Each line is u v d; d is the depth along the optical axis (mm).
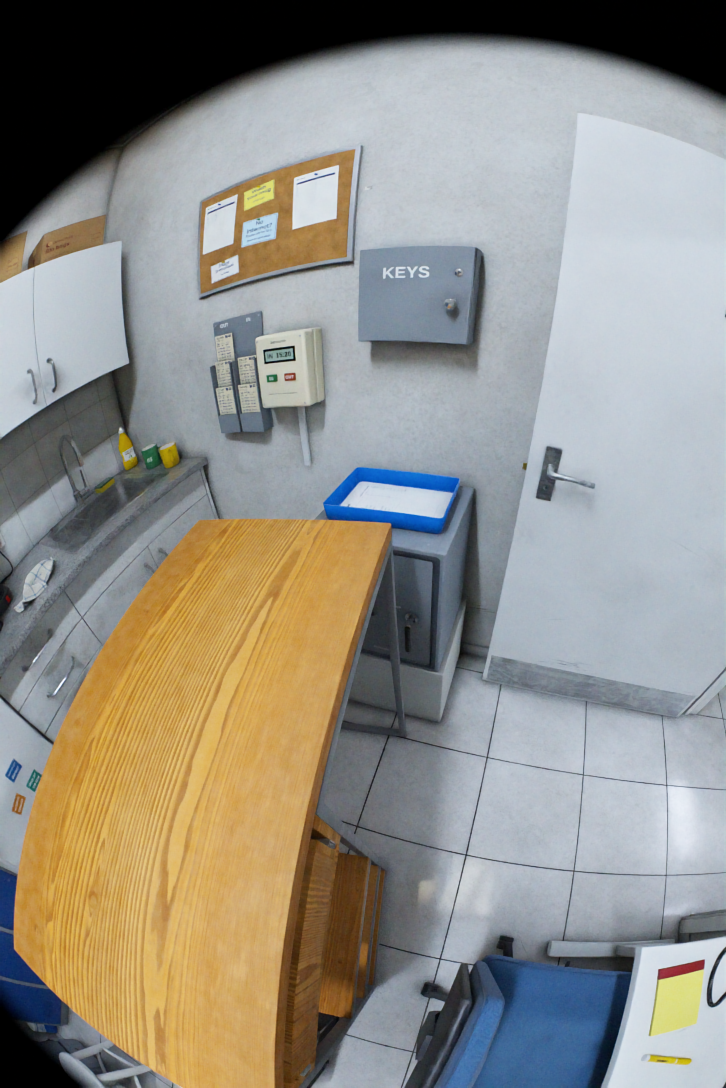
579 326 632
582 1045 426
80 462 813
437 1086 201
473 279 632
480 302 730
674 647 1277
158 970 188
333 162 373
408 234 593
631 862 1146
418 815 1261
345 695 526
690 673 1357
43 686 664
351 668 553
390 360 896
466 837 1216
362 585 624
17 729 519
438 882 1095
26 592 601
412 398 978
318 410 1047
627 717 1598
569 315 617
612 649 1362
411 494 1073
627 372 682
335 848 480
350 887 697
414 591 1015
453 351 851
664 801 1317
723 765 1422
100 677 437
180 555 656
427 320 725
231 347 868
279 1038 182
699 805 1294
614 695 1565
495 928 987
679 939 895
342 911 654
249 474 1280
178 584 597
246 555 663
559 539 1078
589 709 1619
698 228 339
